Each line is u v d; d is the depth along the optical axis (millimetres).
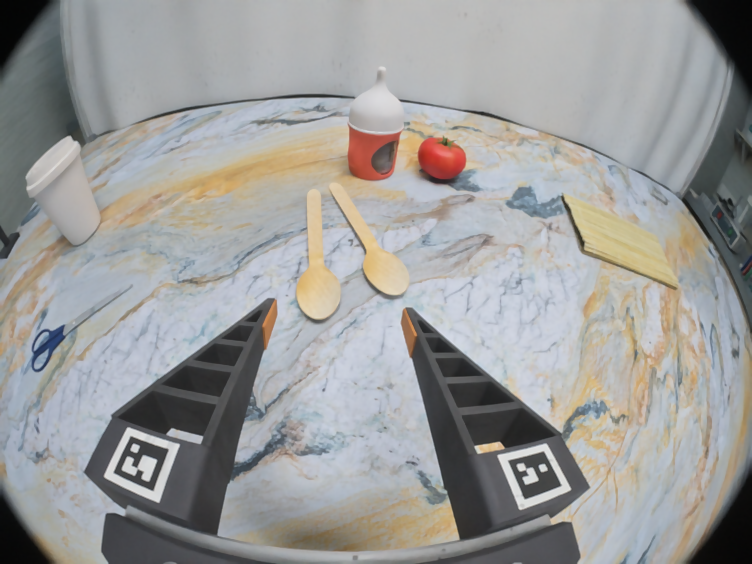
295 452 153
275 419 164
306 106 451
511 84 457
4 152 213
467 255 259
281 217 270
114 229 249
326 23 374
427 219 283
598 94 416
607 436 157
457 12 339
